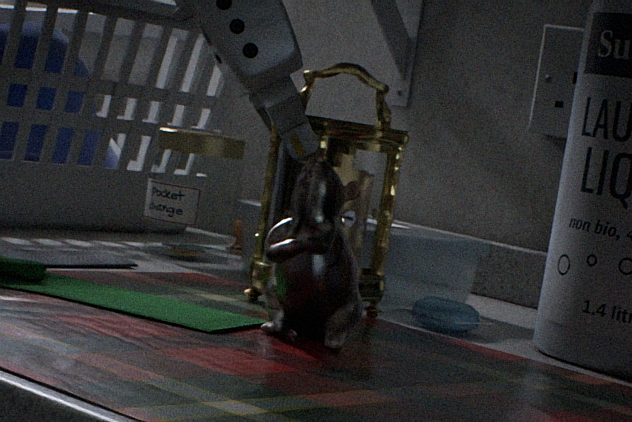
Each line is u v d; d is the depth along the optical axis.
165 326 0.723
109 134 1.132
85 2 1.054
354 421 0.560
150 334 0.691
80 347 0.628
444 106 1.153
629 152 0.783
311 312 0.729
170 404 0.539
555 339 0.830
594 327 0.807
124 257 0.960
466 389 0.675
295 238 0.716
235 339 0.715
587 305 0.809
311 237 0.712
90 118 1.110
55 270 0.877
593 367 0.811
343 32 1.215
